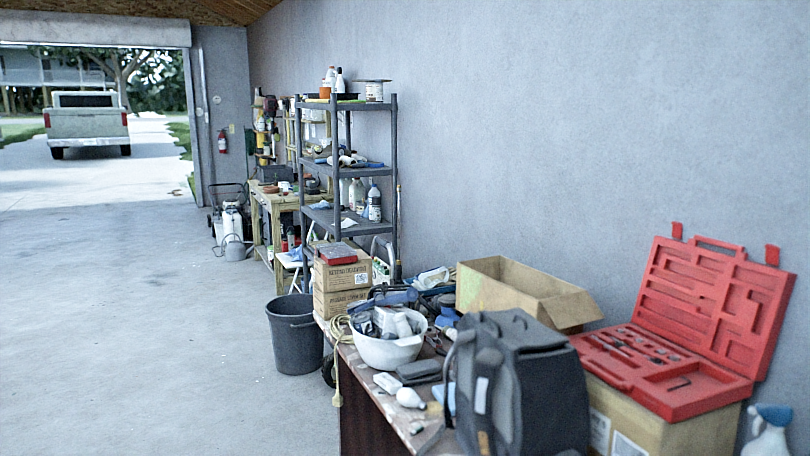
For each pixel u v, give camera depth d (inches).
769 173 55.13
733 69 57.43
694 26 61.01
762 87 54.90
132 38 296.59
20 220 305.50
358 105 126.01
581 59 77.44
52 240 263.40
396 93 129.32
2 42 280.55
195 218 310.92
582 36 76.81
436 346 85.60
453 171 114.62
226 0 287.79
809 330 53.17
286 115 240.75
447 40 111.34
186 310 177.72
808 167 51.76
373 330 82.78
